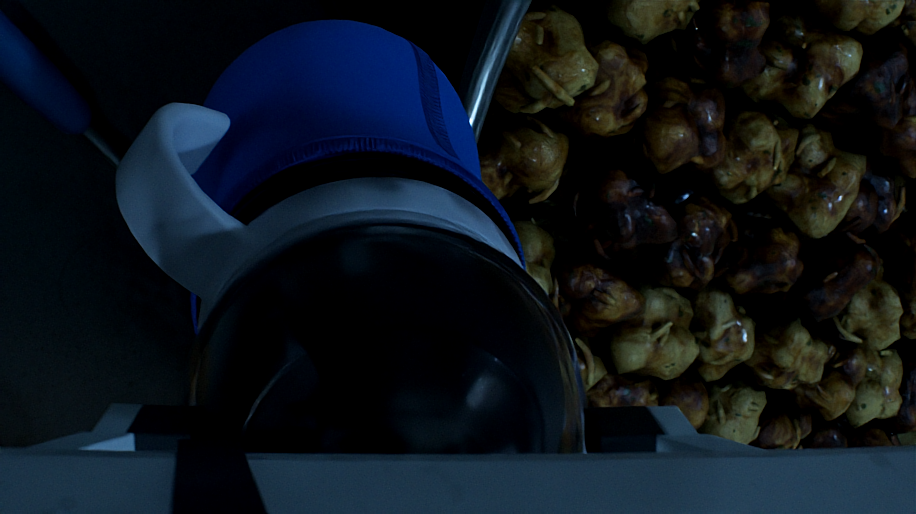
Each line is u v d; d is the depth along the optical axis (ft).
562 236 2.031
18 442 2.230
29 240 2.038
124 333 2.226
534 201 1.787
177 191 0.683
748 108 1.976
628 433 0.581
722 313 2.105
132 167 0.718
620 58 1.704
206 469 0.379
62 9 1.864
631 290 1.935
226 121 0.814
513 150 1.746
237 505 0.307
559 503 0.412
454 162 0.766
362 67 0.880
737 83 1.810
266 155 0.780
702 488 0.425
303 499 0.413
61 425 2.258
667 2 1.710
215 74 2.054
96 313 2.175
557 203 2.059
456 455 0.465
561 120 1.757
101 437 0.557
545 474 0.439
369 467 0.443
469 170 0.778
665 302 2.034
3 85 1.879
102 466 0.436
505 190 1.799
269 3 2.035
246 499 0.317
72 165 2.009
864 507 0.406
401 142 0.756
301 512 0.402
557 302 1.934
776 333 2.183
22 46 1.799
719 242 2.007
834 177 2.009
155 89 2.014
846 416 2.408
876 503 0.409
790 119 2.113
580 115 1.730
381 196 0.688
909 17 1.912
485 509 0.407
